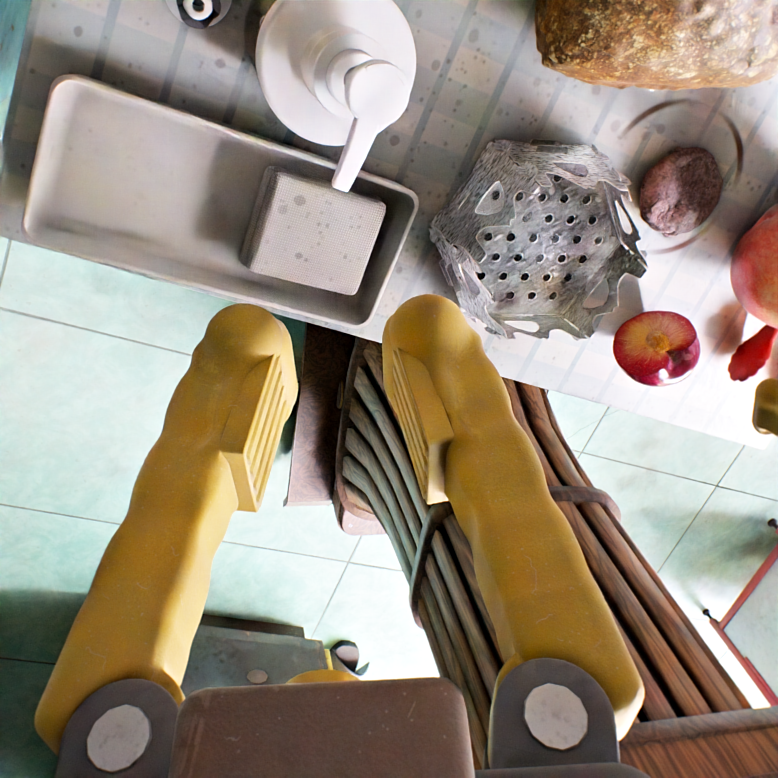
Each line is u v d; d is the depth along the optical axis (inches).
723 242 21.00
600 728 4.21
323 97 11.14
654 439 65.02
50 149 15.88
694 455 66.90
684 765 23.38
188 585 5.24
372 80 9.50
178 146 16.69
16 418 51.83
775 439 68.13
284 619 65.54
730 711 25.78
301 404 49.87
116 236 17.26
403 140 17.83
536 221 18.73
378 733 3.03
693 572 74.12
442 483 6.23
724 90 18.95
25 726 65.01
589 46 15.45
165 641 4.88
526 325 20.89
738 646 72.64
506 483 5.63
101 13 15.36
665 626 29.62
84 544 57.69
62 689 4.57
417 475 6.47
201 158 16.91
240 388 6.35
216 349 6.55
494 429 6.00
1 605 58.66
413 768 2.93
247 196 17.51
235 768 2.95
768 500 71.66
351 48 10.91
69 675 4.63
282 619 65.49
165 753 4.19
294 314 19.28
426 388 6.28
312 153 17.28
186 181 17.07
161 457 5.89
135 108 16.15
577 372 21.99
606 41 15.26
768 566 71.72
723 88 18.92
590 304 21.02
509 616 4.92
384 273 18.19
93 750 4.20
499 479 5.64
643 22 14.81
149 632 4.84
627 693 4.46
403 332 6.58
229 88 16.51
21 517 55.46
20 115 15.90
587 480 38.40
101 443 54.06
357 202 17.23
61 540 57.09
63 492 55.24
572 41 15.61
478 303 18.40
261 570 62.50
